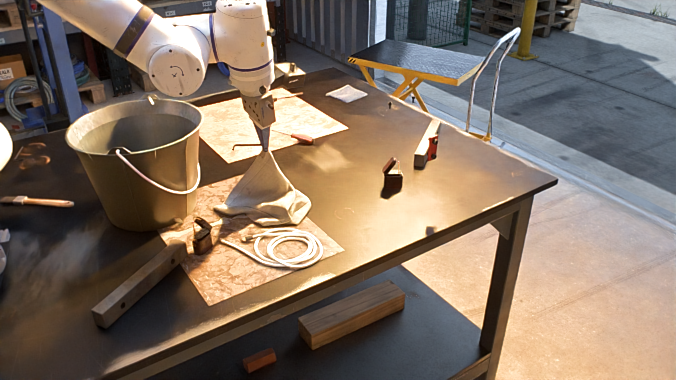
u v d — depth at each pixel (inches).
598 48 224.53
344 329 78.13
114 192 51.06
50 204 57.78
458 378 73.63
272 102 49.61
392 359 75.11
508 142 150.44
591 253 108.83
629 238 112.99
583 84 188.84
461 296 98.53
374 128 74.25
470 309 95.70
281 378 72.38
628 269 104.51
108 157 48.09
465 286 100.80
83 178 63.08
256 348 76.80
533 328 91.70
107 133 57.14
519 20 224.11
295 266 49.14
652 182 132.36
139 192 51.00
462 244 111.59
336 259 50.52
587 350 87.41
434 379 72.17
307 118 76.86
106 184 50.66
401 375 72.77
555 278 102.50
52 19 115.08
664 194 127.64
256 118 50.90
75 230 54.34
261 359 73.00
